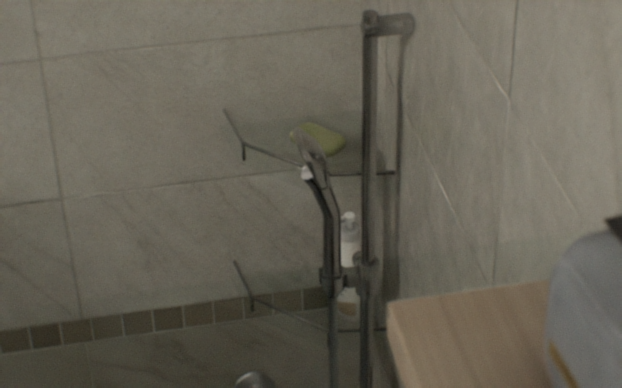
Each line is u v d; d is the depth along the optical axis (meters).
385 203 1.961
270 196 2.102
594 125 1.066
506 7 1.258
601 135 1.054
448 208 1.583
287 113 2.016
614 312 0.671
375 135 1.722
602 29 1.023
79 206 2.039
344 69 1.990
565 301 0.703
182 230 2.107
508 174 1.321
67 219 2.049
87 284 2.133
